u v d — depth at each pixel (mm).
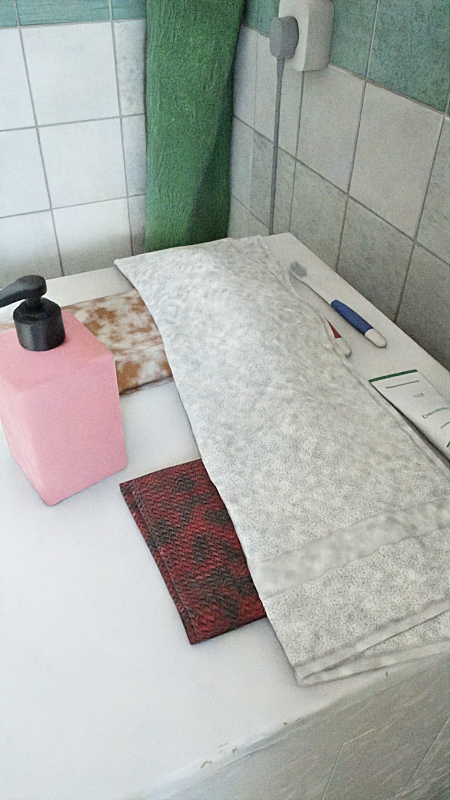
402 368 657
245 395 596
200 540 480
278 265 777
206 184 1220
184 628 430
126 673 407
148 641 424
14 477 533
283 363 611
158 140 1101
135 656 416
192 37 991
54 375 440
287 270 770
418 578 450
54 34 993
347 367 644
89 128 1104
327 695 399
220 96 1053
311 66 826
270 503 500
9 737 377
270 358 612
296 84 915
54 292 759
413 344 690
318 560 453
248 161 1122
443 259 730
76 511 507
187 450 561
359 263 888
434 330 777
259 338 621
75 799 353
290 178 1002
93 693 397
